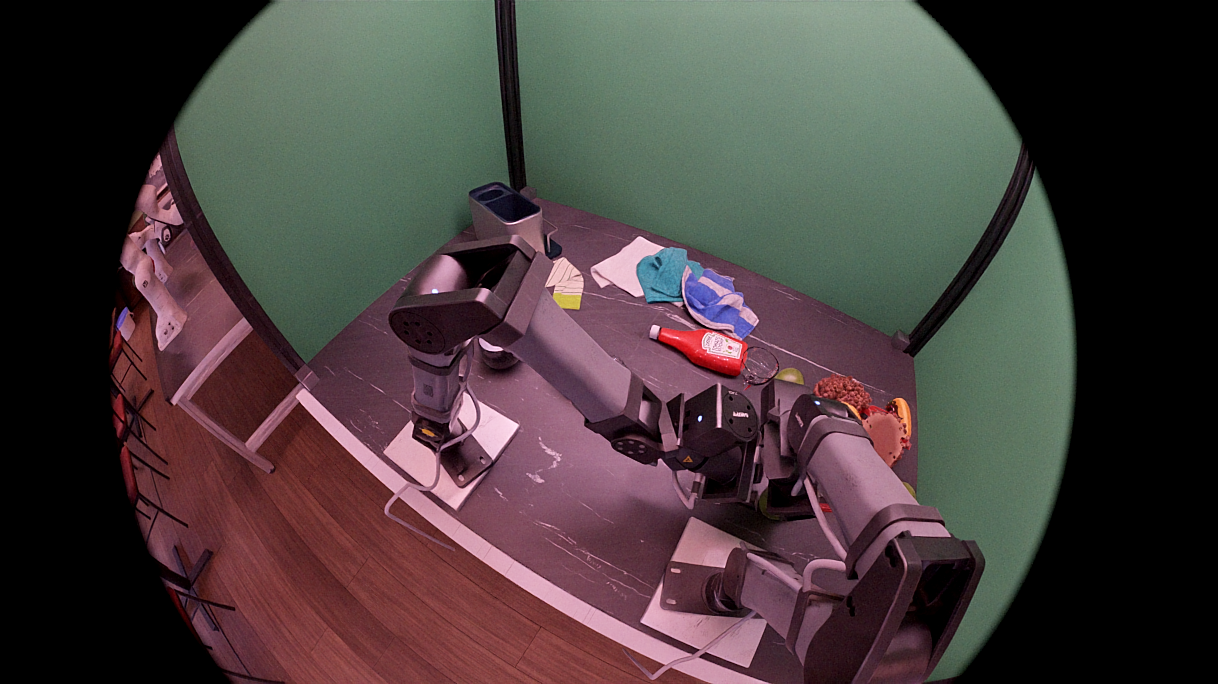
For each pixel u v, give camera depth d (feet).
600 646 3.497
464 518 1.821
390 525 4.200
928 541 0.490
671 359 2.521
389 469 1.964
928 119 1.476
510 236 0.992
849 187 2.180
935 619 0.465
